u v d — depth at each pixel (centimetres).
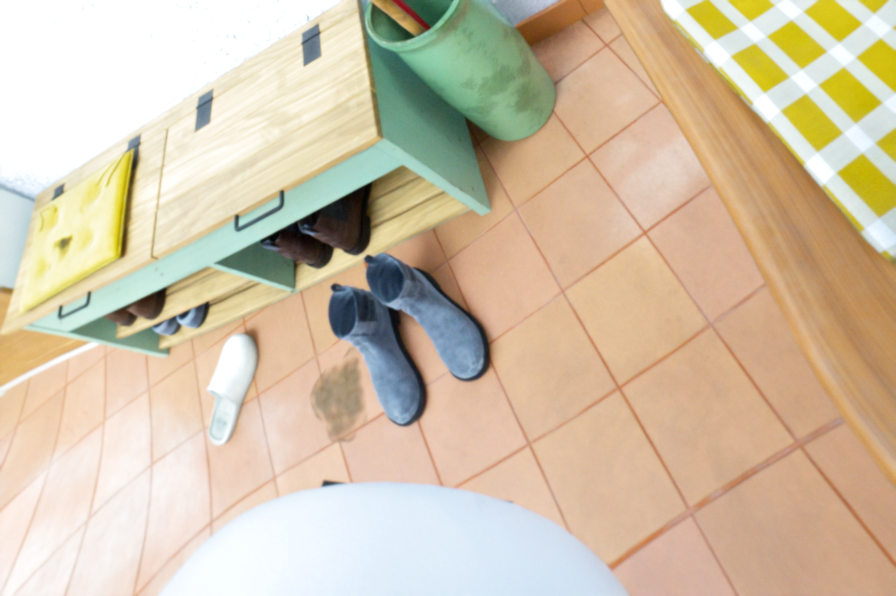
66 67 125.1
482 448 105.1
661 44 31.6
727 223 104.6
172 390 151.5
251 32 128.6
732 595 80.3
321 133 105.6
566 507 92.7
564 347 108.0
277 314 147.5
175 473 136.6
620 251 112.3
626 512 88.3
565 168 127.3
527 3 139.7
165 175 124.5
